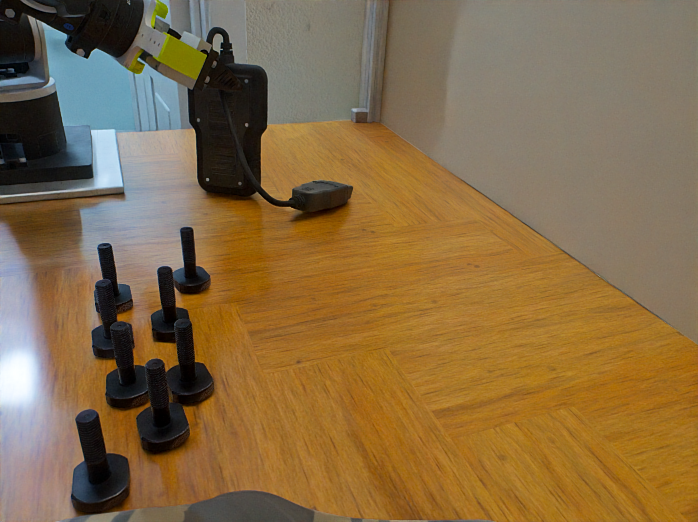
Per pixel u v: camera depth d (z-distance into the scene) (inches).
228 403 13.73
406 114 31.45
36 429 12.75
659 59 16.70
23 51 22.29
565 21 19.84
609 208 19.13
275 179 26.02
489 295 18.51
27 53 22.45
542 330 16.99
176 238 20.70
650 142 17.34
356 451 12.67
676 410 14.37
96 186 23.41
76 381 14.11
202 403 13.68
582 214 20.30
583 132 19.74
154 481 11.73
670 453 13.13
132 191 24.03
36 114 23.41
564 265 20.50
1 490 11.38
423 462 12.51
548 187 21.73
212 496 11.49
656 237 17.59
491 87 24.14
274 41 39.51
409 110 31.07
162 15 19.81
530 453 12.90
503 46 23.07
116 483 11.24
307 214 23.02
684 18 15.83
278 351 15.50
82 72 122.53
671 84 16.45
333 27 40.46
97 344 14.82
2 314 16.29
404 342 16.14
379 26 32.16
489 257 20.72
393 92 32.54
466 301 18.13
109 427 12.90
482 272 19.76
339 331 16.42
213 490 11.62
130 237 20.58
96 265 18.81
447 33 26.67
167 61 17.68
